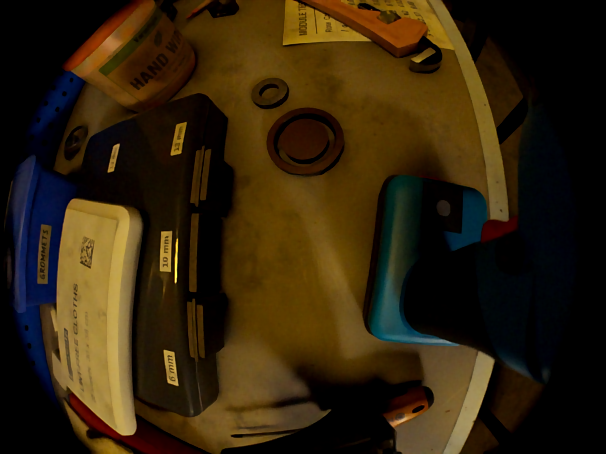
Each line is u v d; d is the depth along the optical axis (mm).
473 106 196
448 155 200
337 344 206
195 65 268
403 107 212
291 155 215
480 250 66
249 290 225
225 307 228
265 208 228
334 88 227
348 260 211
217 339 206
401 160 209
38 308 305
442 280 87
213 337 200
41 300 206
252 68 248
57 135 321
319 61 233
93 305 165
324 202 219
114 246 164
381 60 220
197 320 176
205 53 268
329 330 208
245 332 222
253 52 251
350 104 222
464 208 142
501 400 839
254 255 227
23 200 170
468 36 264
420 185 149
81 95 341
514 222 53
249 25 260
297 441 135
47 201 211
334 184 218
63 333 176
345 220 214
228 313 227
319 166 209
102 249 166
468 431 167
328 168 221
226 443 216
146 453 177
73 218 180
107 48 144
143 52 181
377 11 201
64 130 339
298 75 236
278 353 215
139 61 187
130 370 175
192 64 258
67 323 174
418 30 191
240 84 248
